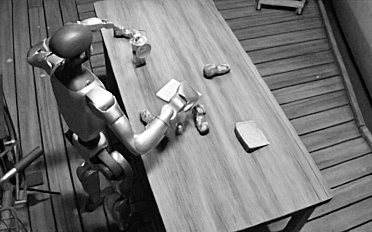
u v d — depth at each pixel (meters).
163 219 1.318
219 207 1.361
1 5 3.434
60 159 2.435
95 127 1.452
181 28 1.969
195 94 1.479
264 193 1.407
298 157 1.517
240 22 3.446
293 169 1.480
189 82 1.733
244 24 3.431
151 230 2.184
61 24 3.286
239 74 1.786
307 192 1.419
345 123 2.784
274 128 1.601
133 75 1.738
